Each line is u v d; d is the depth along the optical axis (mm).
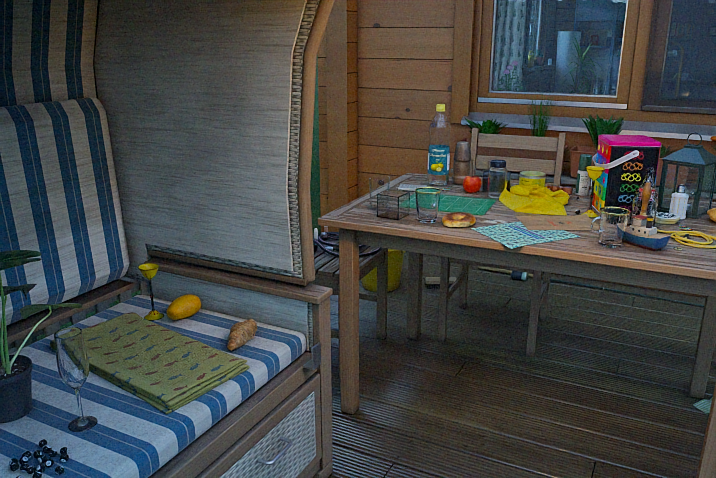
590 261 1693
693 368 2346
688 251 1713
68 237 1792
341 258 2092
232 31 1618
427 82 3637
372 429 2176
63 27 1729
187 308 1819
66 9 1714
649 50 3099
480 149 3388
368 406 2315
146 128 1845
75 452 1243
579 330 2913
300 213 1688
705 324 2269
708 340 2280
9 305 1647
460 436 2136
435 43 3552
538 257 1829
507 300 3247
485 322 2993
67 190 1774
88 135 1820
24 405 1353
